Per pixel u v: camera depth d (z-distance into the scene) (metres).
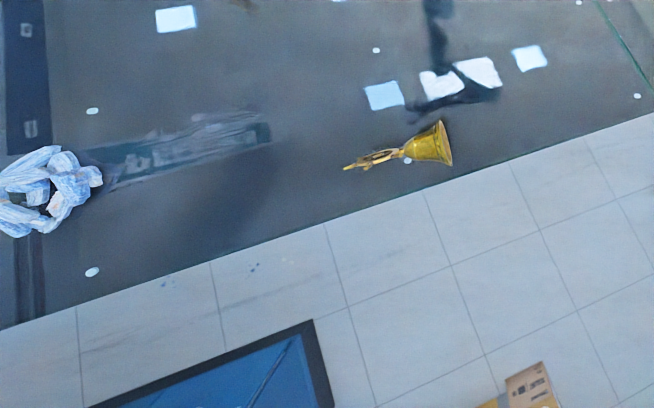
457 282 1.083
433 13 0.340
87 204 0.240
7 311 0.214
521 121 0.312
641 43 0.365
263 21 0.310
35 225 0.217
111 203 0.243
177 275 0.983
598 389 1.035
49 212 0.235
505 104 0.316
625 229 1.224
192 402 0.746
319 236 1.072
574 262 1.157
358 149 0.282
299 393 0.824
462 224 1.148
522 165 1.252
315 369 0.916
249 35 0.303
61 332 0.902
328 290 1.024
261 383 0.753
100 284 0.226
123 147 0.256
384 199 0.271
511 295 1.093
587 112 0.325
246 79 0.289
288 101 0.287
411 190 0.276
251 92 0.285
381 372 0.972
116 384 0.882
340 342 0.983
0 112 0.253
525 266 1.130
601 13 0.372
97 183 0.234
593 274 1.152
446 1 0.347
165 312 0.949
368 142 0.285
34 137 0.250
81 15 0.287
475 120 0.306
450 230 1.135
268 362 0.813
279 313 0.986
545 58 0.340
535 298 1.100
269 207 0.257
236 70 0.290
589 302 1.119
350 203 0.266
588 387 1.033
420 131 0.295
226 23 0.304
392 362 0.984
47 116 0.256
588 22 0.365
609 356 1.071
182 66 0.285
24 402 0.846
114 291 0.221
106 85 0.270
